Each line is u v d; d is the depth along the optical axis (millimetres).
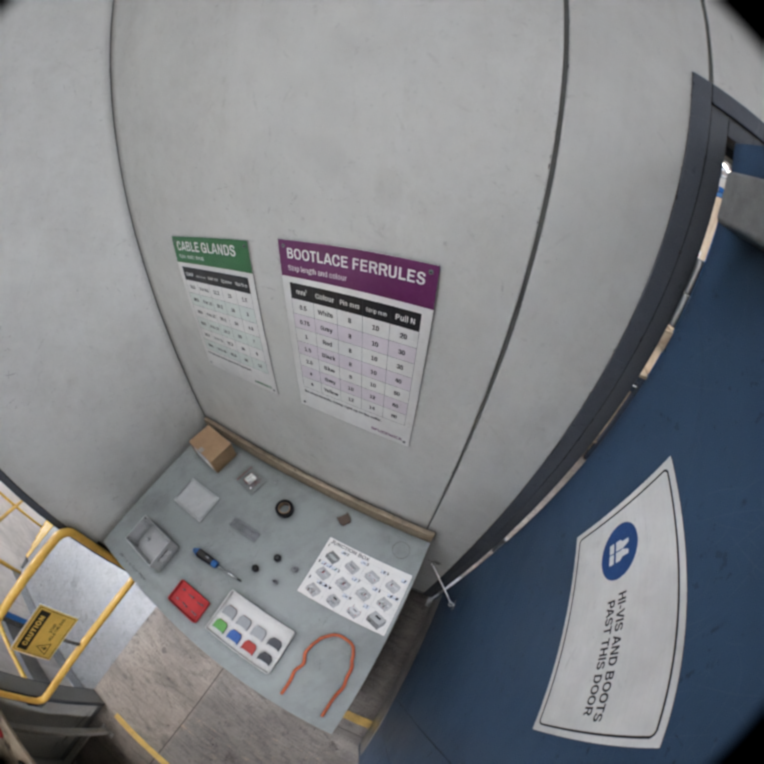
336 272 494
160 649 1070
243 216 509
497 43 189
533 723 186
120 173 572
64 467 659
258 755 711
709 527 131
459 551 921
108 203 583
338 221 437
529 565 512
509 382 468
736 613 56
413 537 937
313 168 396
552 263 330
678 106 122
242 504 1005
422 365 529
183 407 1120
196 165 474
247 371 825
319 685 580
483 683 379
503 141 269
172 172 509
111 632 1048
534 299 371
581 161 238
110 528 857
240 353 787
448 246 387
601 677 154
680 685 62
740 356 140
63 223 484
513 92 224
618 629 180
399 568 858
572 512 436
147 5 212
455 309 440
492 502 676
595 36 125
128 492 929
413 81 262
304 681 586
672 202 199
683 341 247
